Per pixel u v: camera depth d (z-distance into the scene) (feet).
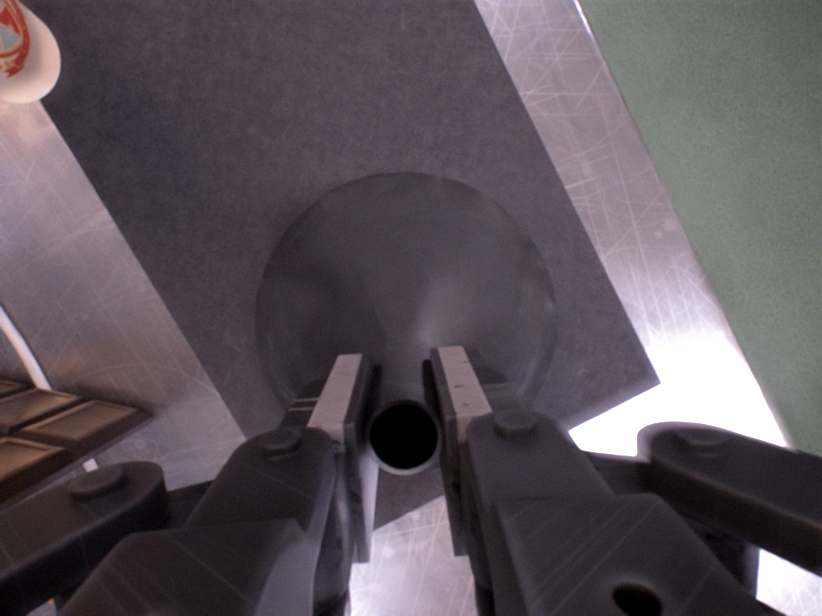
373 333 0.405
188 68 0.589
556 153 0.611
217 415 0.652
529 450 0.168
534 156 0.599
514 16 0.592
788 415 3.688
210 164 0.602
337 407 0.229
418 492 0.651
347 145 0.599
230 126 0.596
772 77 3.406
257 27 0.583
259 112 0.594
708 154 3.466
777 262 3.554
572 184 0.615
